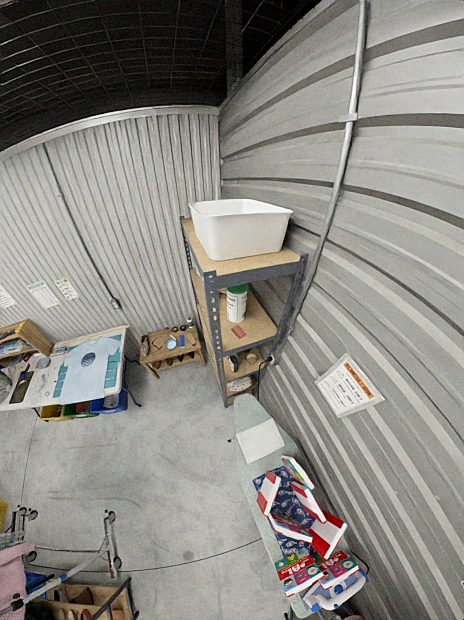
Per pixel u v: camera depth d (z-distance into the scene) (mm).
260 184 631
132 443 1242
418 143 117
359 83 128
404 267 220
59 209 714
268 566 483
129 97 516
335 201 313
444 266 150
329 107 213
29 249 744
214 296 442
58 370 1086
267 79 301
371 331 321
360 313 346
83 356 1212
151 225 1070
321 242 394
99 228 919
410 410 222
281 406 997
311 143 316
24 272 809
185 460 1175
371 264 295
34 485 660
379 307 292
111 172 726
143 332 1760
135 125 598
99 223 896
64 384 986
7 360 1013
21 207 568
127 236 1051
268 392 1165
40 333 1132
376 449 301
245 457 665
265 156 503
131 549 525
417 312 218
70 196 700
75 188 686
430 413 185
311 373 601
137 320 1613
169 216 1066
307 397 655
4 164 369
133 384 1743
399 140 141
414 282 206
